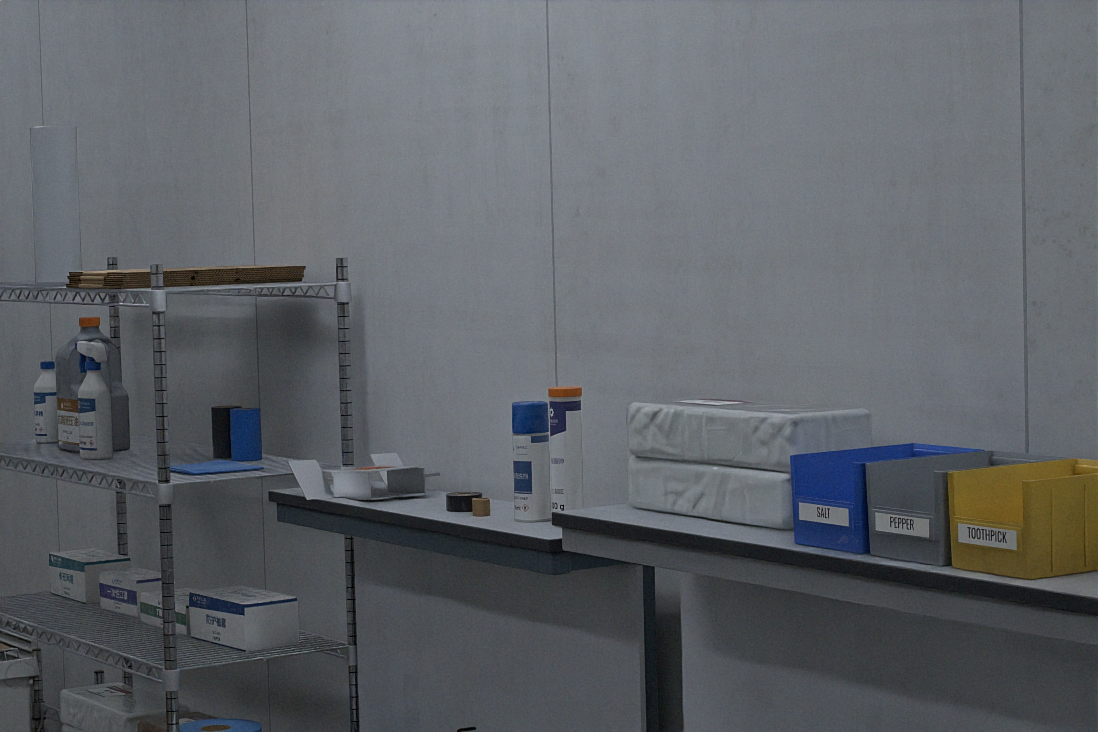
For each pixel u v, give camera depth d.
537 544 4.028
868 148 3.730
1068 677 3.291
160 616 5.346
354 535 4.572
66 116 6.310
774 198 3.925
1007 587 3.032
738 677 3.897
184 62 5.709
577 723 4.290
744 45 3.968
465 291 4.726
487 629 4.523
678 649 4.210
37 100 6.466
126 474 5.015
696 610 3.981
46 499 6.567
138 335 6.010
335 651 5.249
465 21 4.672
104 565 5.724
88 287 5.064
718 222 4.051
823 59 3.806
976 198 3.540
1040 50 3.418
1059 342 3.418
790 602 3.777
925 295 3.642
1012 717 3.384
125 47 5.981
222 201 5.583
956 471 3.169
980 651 3.430
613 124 4.285
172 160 5.793
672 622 4.220
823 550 3.364
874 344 3.743
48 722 6.643
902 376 3.694
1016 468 3.227
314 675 5.335
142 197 5.946
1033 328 3.459
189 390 5.785
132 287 4.955
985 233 3.529
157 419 4.810
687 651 4.007
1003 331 3.509
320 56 5.159
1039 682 3.337
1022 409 3.486
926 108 3.618
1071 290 3.394
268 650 5.047
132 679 6.058
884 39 3.686
